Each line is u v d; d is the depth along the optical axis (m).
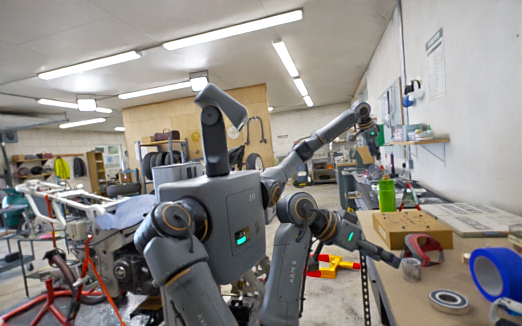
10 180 6.397
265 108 4.951
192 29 2.580
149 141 5.123
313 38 3.101
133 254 1.512
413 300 0.602
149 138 5.119
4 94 3.936
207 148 0.731
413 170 2.420
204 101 0.687
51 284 1.629
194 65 3.597
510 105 1.064
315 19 2.638
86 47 2.733
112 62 3.065
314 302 2.126
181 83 4.310
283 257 0.463
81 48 2.744
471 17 1.286
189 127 5.417
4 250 4.560
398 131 2.275
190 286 0.475
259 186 0.810
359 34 3.123
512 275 0.514
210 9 2.261
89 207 1.600
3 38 2.387
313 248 3.240
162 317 1.754
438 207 1.252
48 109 5.248
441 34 1.618
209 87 0.646
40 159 6.948
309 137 1.165
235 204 0.675
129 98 5.038
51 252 1.597
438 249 0.804
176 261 0.478
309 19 2.625
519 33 0.983
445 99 1.644
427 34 1.839
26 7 1.978
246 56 3.462
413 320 0.537
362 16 2.677
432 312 0.555
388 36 2.919
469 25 1.309
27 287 2.730
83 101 4.391
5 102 4.445
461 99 1.448
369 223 1.186
